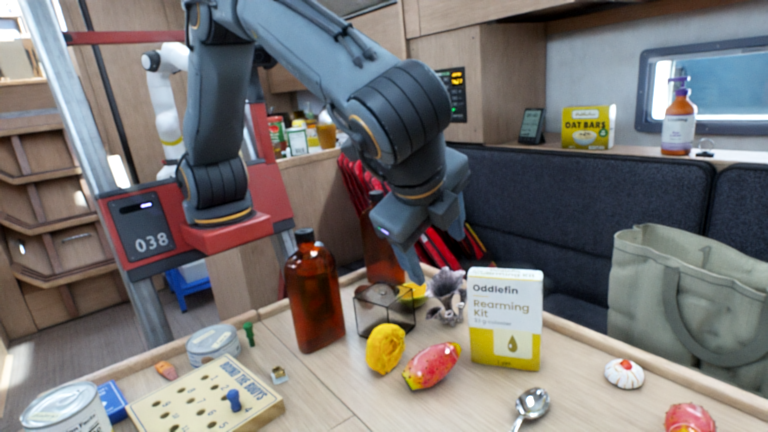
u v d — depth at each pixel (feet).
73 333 7.881
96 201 3.117
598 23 4.960
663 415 1.741
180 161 2.922
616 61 4.975
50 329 8.130
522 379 2.031
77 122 3.054
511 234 4.927
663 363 1.948
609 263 4.070
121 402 2.095
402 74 1.222
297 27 1.460
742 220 3.157
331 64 1.340
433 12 5.211
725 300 2.428
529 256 4.782
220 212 3.249
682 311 2.606
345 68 1.317
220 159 3.027
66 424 1.594
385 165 1.385
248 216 3.277
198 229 3.088
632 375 1.879
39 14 2.982
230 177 3.070
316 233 5.496
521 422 1.786
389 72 1.254
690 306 2.557
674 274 2.543
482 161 5.036
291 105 11.817
